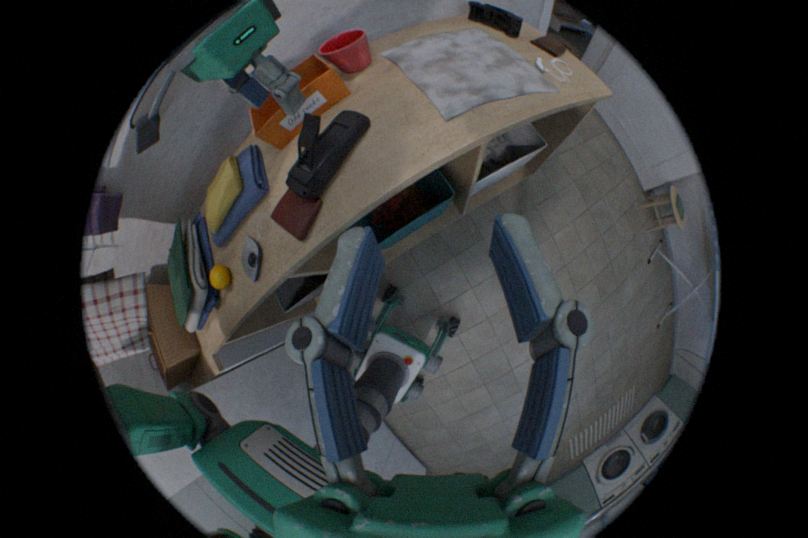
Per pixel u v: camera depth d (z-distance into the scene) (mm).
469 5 150
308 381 50
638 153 539
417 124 293
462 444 1231
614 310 899
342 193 333
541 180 980
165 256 445
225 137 332
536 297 50
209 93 169
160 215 310
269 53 185
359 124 285
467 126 275
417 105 288
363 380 658
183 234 473
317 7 110
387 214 1005
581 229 941
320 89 263
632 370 825
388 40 276
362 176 322
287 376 874
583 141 836
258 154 365
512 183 962
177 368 409
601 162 816
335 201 337
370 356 875
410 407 1291
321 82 247
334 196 336
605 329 927
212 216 334
